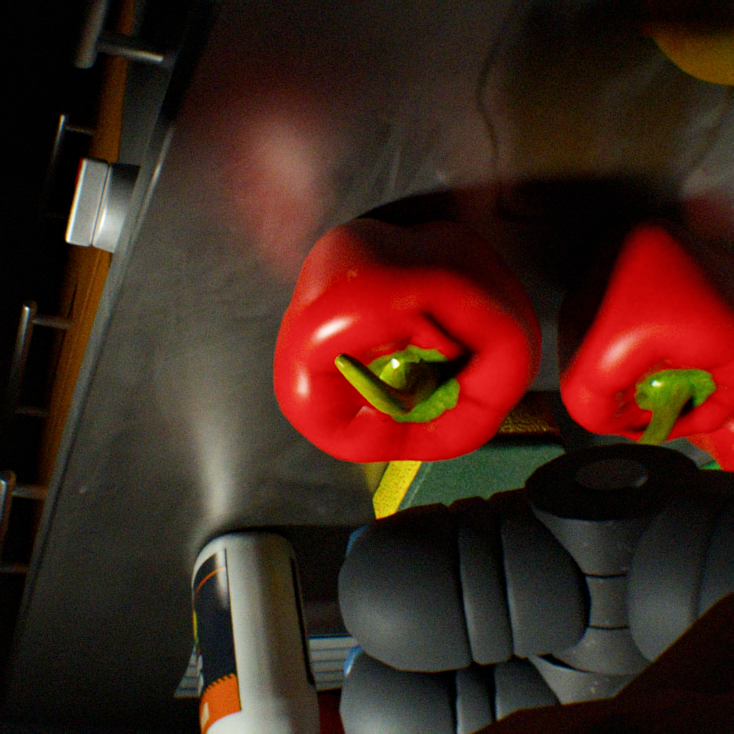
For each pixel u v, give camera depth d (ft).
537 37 0.713
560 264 0.953
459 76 0.737
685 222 0.932
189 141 0.746
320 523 1.348
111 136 1.973
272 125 0.747
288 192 0.810
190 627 1.633
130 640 1.652
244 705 1.092
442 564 0.260
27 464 2.761
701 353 0.754
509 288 0.711
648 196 0.890
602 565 0.246
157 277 0.868
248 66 0.696
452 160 0.811
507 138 0.800
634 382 0.808
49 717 2.065
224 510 1.266
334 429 0.766
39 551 1.315
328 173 0.800
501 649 0.256
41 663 1.712
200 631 1.258
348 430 0.768
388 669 0.307
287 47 0.688
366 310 0.680
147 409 1.039
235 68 0.696
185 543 1.335
